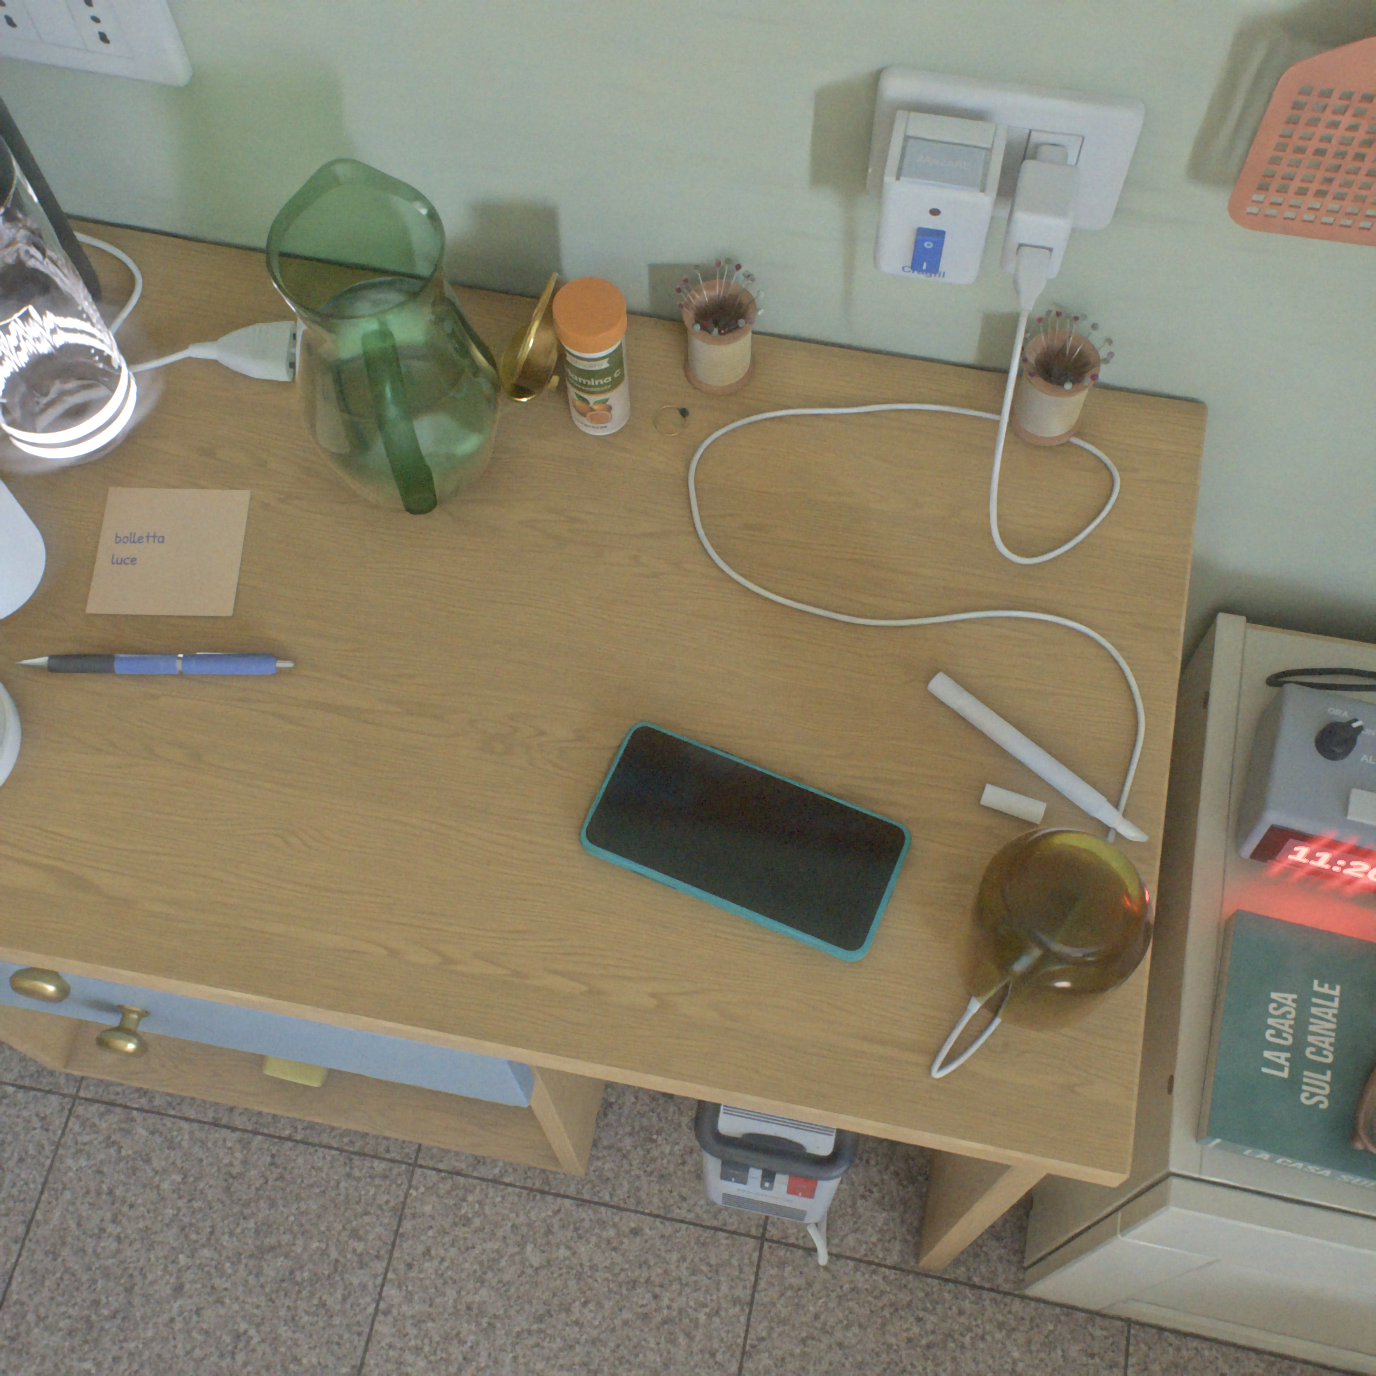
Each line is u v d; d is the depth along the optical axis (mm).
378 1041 1013
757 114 837
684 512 944
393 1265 1523
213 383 982
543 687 904
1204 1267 1157
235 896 863
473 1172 1552
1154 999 1127
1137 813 871
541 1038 832
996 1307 1500
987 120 798
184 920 858
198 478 958
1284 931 1037
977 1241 1521
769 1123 1073
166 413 975
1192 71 762
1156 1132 1053
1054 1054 824
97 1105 1582
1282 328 902
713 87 827
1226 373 944
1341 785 1032
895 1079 821
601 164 892
